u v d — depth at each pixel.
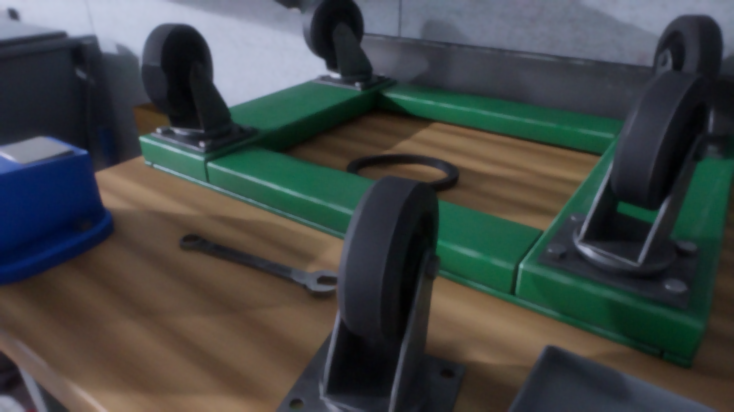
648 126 0.340
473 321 0.396
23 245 0.467
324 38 0.796
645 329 0.356
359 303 0.279
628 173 0.354
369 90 0.814
